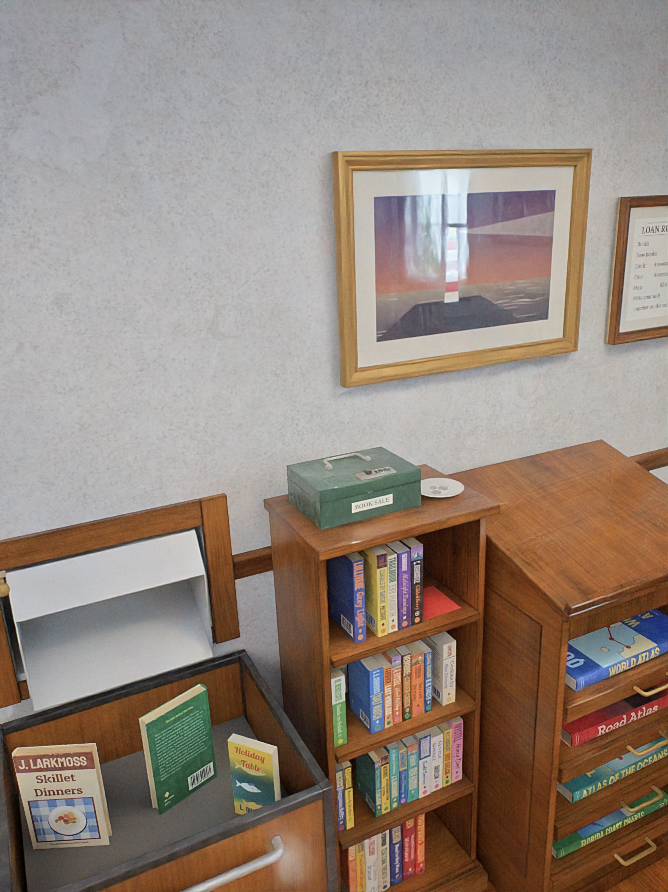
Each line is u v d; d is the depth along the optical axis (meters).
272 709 1.575
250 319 1.588
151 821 1.508
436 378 1.853
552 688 1.599
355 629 1.599
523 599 1.638
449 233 1.723
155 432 1.563
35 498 1.489
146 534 1.600
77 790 1.410
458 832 2.009
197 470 1.631
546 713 1.635
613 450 2.082
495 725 1.833
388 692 1.693
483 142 1.723
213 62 1.409
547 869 1.760
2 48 1.252
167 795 1.526
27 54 1.271
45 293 1.390
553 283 1.907
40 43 1.275
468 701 1.800
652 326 2.115
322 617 1.521
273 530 1.702
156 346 1.513
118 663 1.637
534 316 1.908
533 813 1.754
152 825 1.498
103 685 1.601
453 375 1.874
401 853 1.879
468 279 1.784
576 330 1.962
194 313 1.529
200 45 1.390
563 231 1.873
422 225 1.685
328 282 1.646
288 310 1.621
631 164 1.942
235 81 1.437
